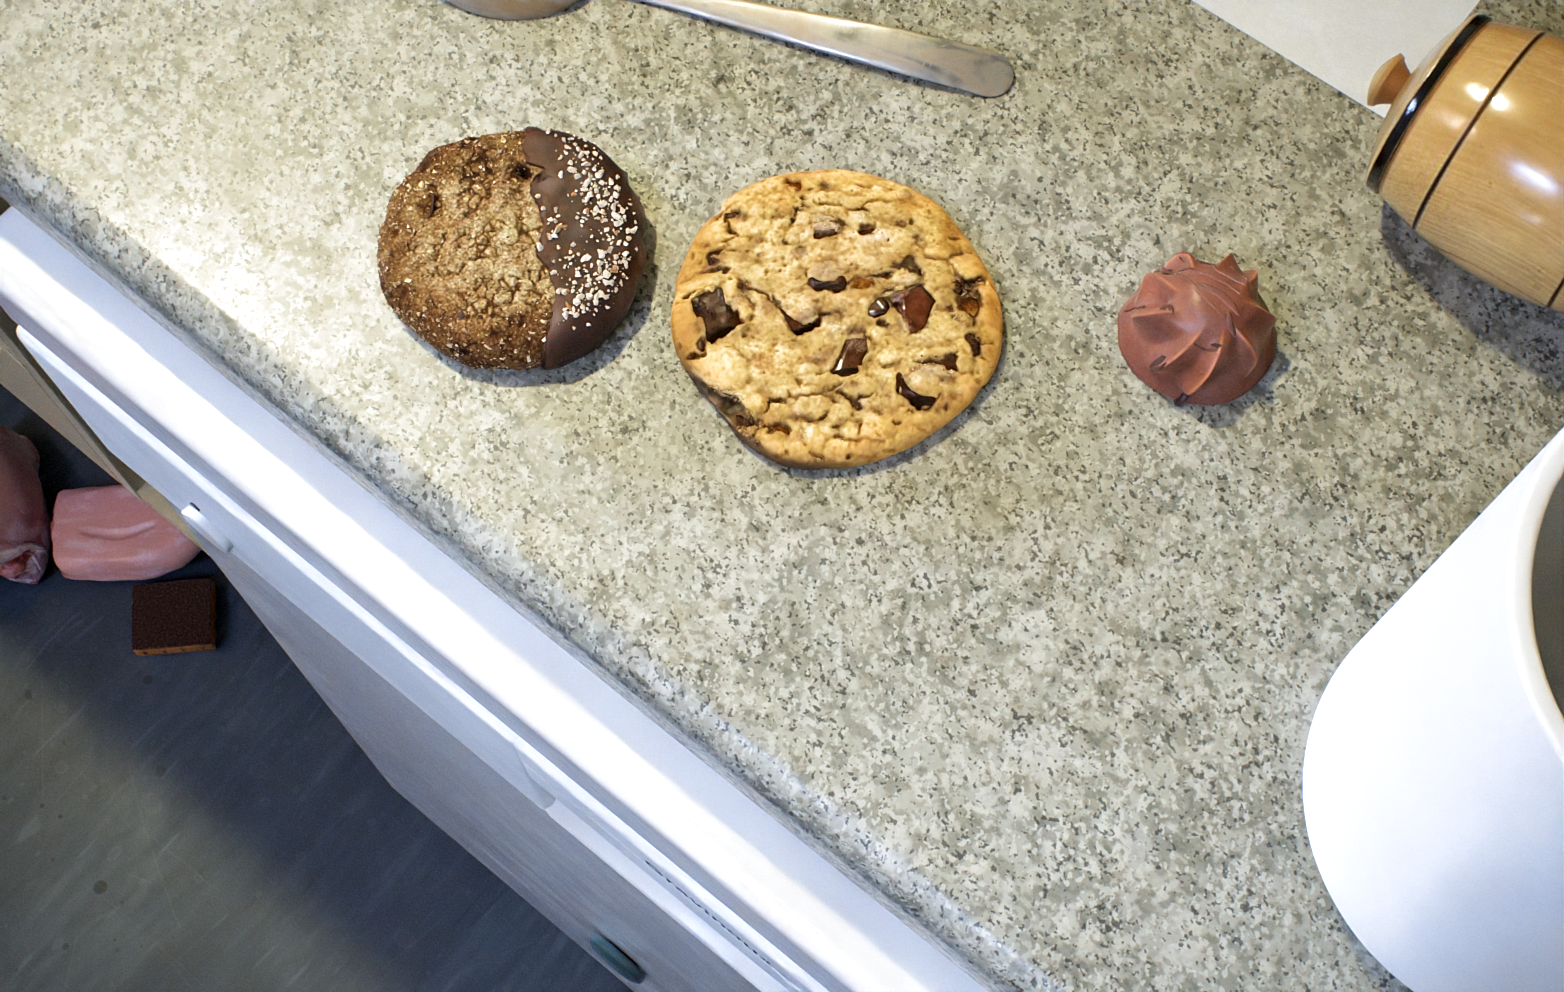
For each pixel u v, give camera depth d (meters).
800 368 0.552
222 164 0.584
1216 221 0.580
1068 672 0.533
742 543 0.545
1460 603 0.394
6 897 1.405
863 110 0.592
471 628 0.594
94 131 0.588
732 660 0.534
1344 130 0.591
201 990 1.384
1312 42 0.601
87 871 1.412
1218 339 0.543
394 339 0.566
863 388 0.549
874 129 0.590
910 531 0.547
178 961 1.391
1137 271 0.574
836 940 0.563
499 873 1.284
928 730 0.528
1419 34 0.602
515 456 0.554
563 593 0.542
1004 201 0.582
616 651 0.538
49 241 0.637
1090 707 0.530
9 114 0.590
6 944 1.394
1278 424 0.558
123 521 1.462
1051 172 0.585
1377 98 0.559
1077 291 0.572
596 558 0.544
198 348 0.583
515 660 0.591
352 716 1.083
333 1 0.604
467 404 0.559
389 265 0.560
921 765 0.525
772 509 0.549
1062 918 0.511
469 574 0.600
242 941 1.396
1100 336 0.567
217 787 1.433
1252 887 0.514
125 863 1.414
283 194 0.581
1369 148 0.589
